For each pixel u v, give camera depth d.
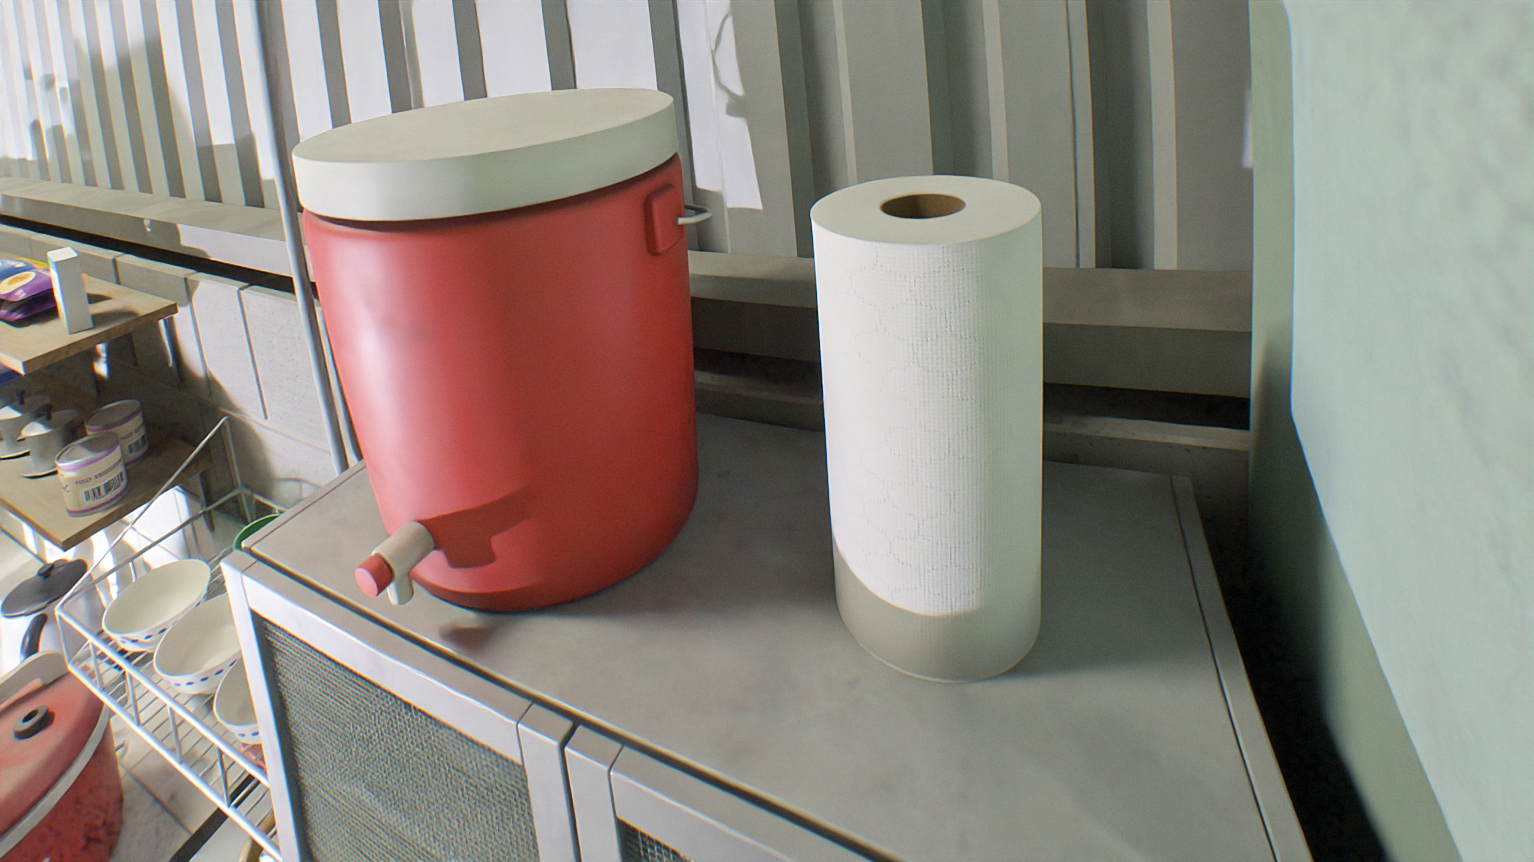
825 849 0.260
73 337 0.893
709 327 0.595
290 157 1.015
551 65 0.768
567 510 0.388
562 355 0.379
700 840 0.278
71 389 1.257
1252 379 0.412
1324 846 0.331
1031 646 0.330
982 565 0.313
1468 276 0.190
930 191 0.375
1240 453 0.422
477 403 0.371
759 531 0.444
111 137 1.310
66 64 1.350
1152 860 0.245
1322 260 0.296
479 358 0.368
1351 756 0.290
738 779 0.287
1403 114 0.220
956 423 0.307
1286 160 0.342
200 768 1.036
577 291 0.381
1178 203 0.513
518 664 0.356
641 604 0.392
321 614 0.401
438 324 0.366
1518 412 0.174
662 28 0.712
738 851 0.269
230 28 1.062
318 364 0.824
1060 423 0.479
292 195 0.814
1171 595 0.347
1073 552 0.386
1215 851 0.245
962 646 0.317
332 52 0.949
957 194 0.363
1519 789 0.188
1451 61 0.192
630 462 0.407
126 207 1.127
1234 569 0.430
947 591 0.315
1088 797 0.264
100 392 1.228
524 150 0.368
